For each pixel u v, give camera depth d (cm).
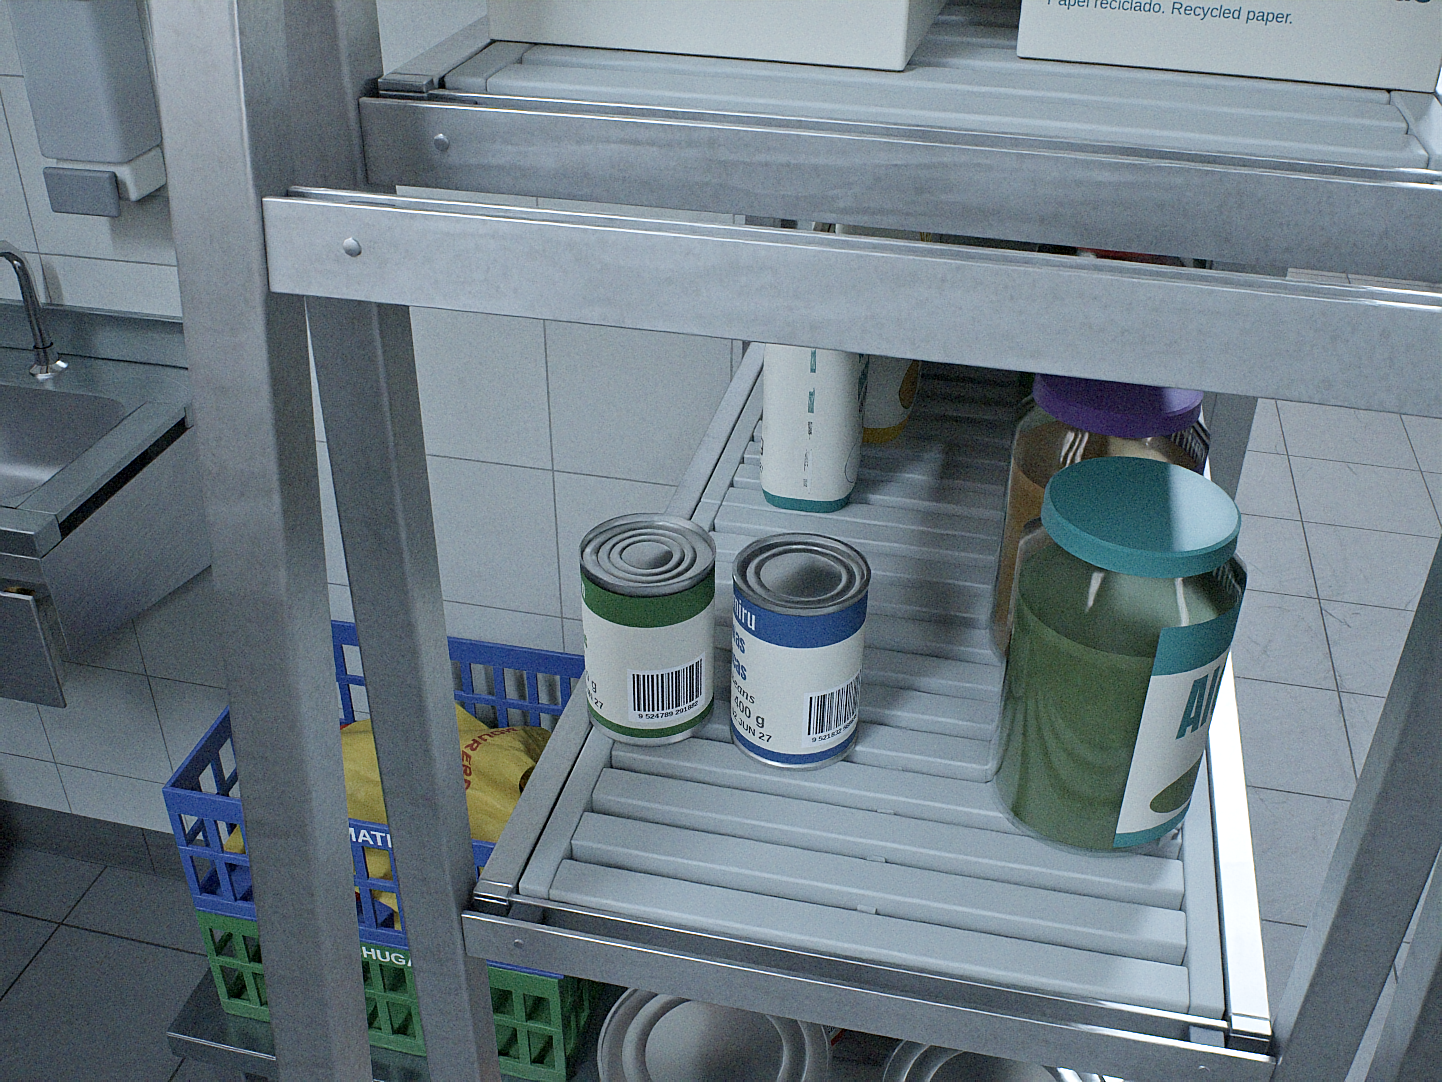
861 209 46.6
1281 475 319.8
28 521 132.4
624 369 148.6
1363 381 38.2
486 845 131.1
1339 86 50.5
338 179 49.7
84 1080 182.2
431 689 62.6
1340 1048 61.0
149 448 168.9
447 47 53.1
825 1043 93.5
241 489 47.1
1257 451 329.1
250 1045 152.1
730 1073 91.4
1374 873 55.6
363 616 60.4
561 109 48.7
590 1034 154.3
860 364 97.3
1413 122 46.8
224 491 47.3
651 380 148.6
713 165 46.9
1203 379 39.2
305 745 51.3
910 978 67.7
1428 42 48.8
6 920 204.9
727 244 40.6
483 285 42.8
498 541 164.4
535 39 53.3
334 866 54.9
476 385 153.8
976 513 102.9
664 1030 94.2
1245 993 65.9
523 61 52.5
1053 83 49.8
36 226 155.7
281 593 48.5
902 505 103.9
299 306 46.6
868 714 83.7
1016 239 45.9
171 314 157.9
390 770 65.0
